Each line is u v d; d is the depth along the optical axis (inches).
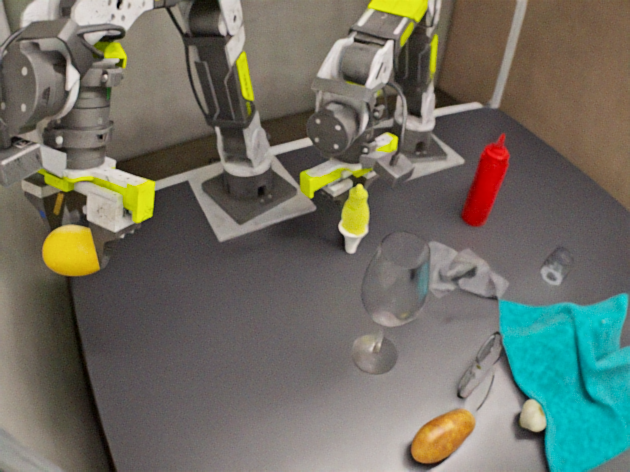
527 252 31.90
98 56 13.02
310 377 24.10
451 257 30.03
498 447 21.24
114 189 13.99
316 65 105.00
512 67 101.58
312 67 104.87
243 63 23.44
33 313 44.08
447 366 24.89
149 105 89.99
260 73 98.99
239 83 23.90
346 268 29.84
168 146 99.76
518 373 23.97
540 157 41.92
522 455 20.82
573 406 22.62
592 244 33.09
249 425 21.85
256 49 93.88
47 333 47.18
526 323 26.87
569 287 29.58
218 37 20.61
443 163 38.67
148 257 29.50
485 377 24.38
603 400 21.97
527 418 21.13
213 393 22.98
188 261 29.48
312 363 24.73
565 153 96.67
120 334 25.04
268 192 33.30
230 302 27.35
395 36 21.10
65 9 11.47
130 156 96.07
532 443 21.30
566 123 93.12
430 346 25.84
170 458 20.11
